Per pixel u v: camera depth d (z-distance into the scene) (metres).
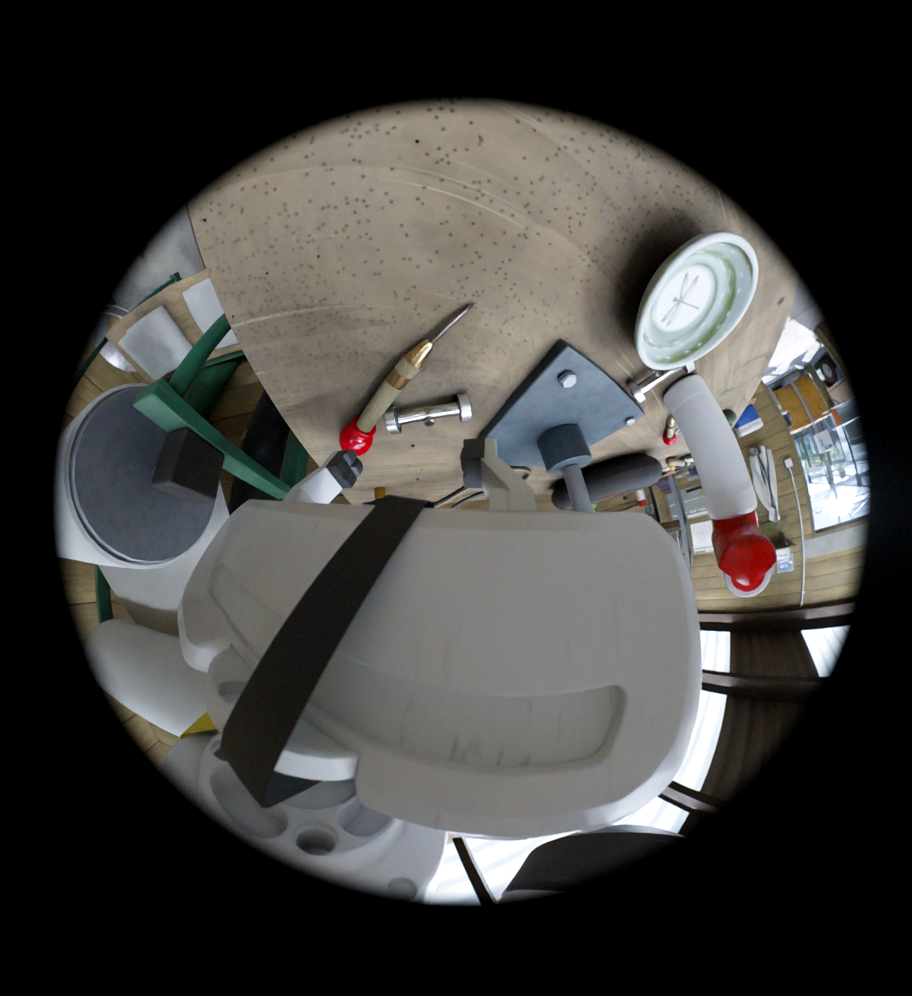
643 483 0.283
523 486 0.054
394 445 0.173
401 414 0.116
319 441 0.131
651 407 0.137
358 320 0.052
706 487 0.084
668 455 0.356
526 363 0.096
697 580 1.109
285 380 0.065
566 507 0.447
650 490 1.327
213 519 0.107
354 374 0.082
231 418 0.294
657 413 0.148
